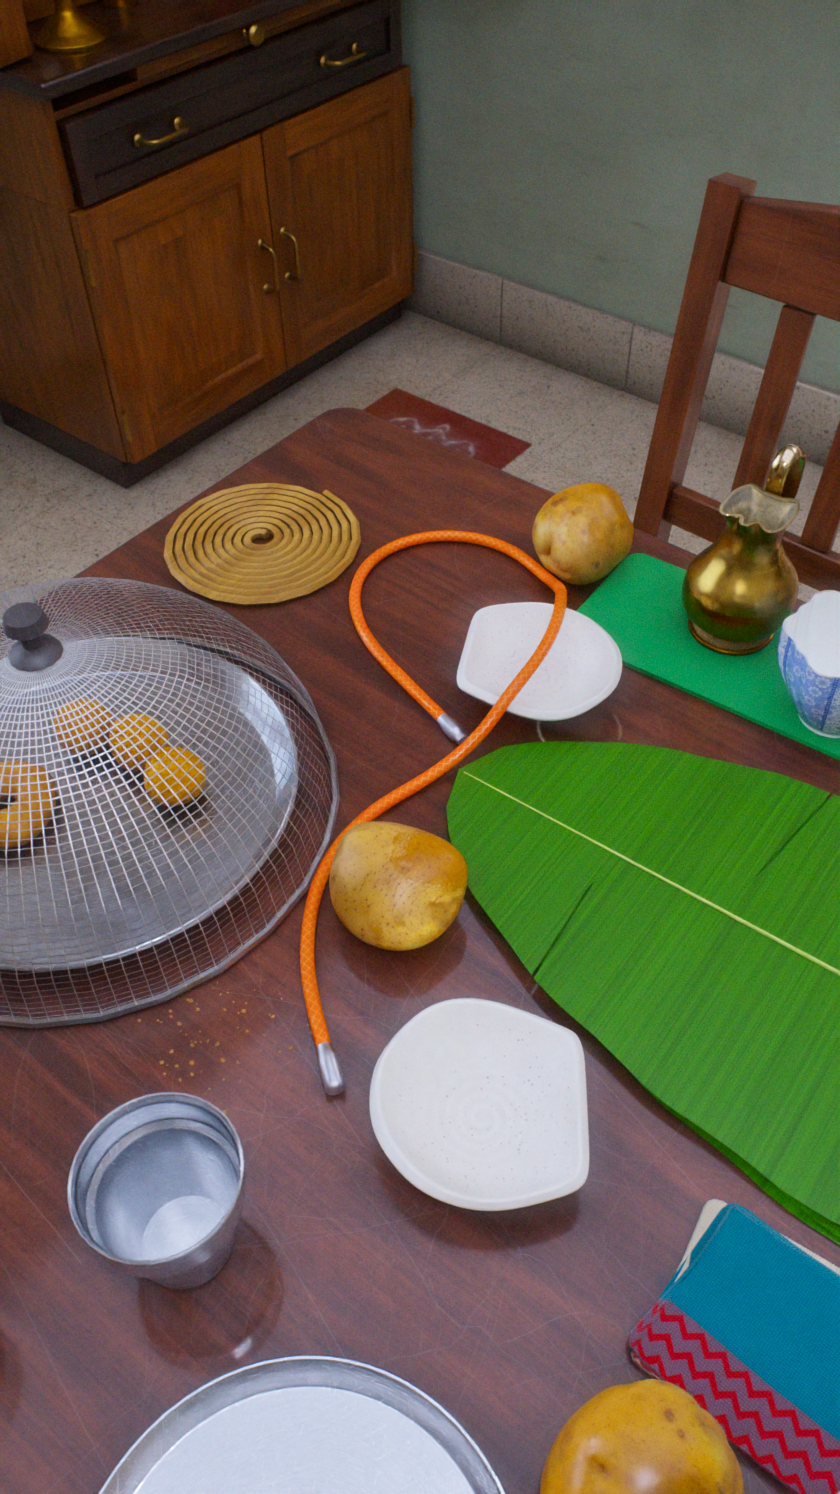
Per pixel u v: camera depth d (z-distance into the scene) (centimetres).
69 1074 65.0
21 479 234.3
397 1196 60.2
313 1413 52.2
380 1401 52.5
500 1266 57.8
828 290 103.2
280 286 233.2
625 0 203.9
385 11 222.1
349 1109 63.4
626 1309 56.4
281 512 98.5
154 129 194.4
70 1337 55.9
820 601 80.1
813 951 68.5
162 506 227.5
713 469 232.9
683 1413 47.4
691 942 69.1
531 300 253.6
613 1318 56.1
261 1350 55.4
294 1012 67.4
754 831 74.6
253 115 208.5
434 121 243.4
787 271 104.7
